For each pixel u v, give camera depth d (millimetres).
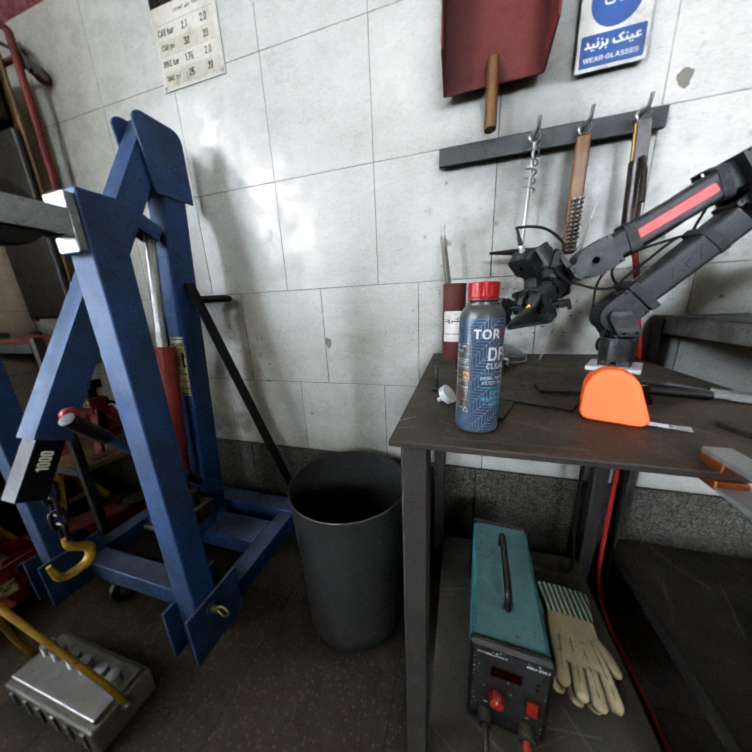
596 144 655
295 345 1025
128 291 518
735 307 661
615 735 524
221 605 692
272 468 1207
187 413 974
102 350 523
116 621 899
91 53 951
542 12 598
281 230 925
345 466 990
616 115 616
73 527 1122
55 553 842
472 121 709
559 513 903
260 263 978
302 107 811
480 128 708
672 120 610
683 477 784
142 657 802
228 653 802
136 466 589
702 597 687
